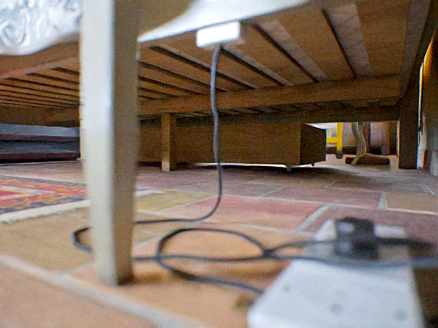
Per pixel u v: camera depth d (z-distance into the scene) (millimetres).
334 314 171
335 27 653
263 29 665
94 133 206
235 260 276
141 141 1862
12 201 623
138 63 236
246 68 918
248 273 287
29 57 586
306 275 222
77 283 269
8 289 254
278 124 1426
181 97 1427
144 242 384
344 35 700
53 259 322
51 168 1683
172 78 1053
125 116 213
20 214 512
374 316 167
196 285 262
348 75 1005
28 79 1072
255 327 169
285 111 2055
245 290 244
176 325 206
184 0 401
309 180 1093
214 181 1066
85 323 206
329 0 318
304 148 1448
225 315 215
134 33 242
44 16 449
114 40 220
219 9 376
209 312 219
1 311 220
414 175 1297
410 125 1684
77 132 2438
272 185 955
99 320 209
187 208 593
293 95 1163
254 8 353
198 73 981
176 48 733
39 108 1879
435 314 218
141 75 1009
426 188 895
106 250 232
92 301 235
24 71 619
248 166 1884
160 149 1789
